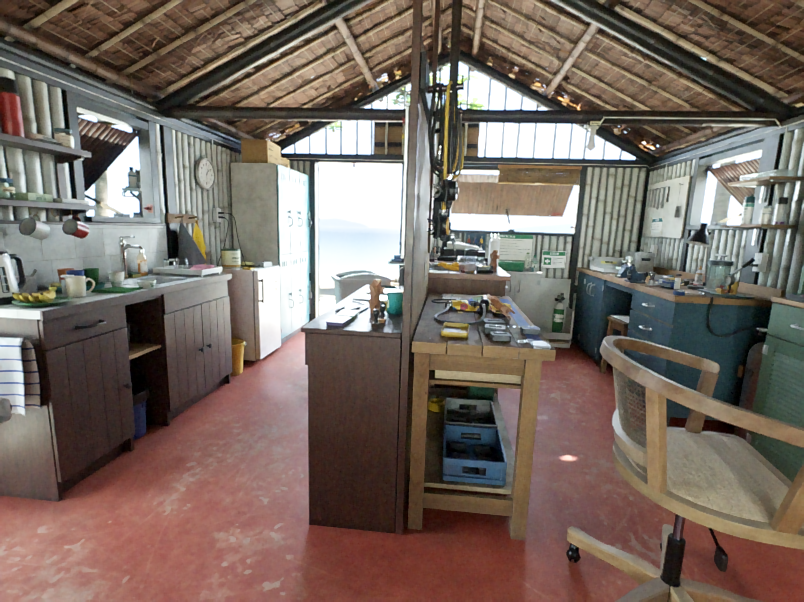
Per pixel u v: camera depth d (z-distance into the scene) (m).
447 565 1.586
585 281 4.439
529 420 1.640
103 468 2.122
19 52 2.065
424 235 2.164
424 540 1.709
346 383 1.649
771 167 2.763
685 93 3.353
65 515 1.779
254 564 1.559
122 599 1.397
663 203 4.114
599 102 4.193
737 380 2.719
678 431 1.512
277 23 3.017
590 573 1.572
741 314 2.648
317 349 1.637
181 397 2.666
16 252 2.076
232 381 3.342
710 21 2.536
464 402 2.418
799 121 2.546
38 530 1.689
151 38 2.630
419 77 1.433
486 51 4.479
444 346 1.592
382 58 4.240
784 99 2.733
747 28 2.416
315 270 5.057
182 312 2.632
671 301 2.723
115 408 2.131
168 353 2.519
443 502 1.756
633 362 1.162
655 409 1.095
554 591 1.487
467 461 1.775
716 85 2.713
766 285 2.794
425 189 2.052
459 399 2.418
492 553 1.653
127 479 2.040
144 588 1.441
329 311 1.953
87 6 2.211
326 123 4.734
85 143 2.678
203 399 2.985
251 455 2.288
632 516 1.900
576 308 4.703
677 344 2.718
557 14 3.190
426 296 2.697
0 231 1.997
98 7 2.284
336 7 2.830
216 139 3.785
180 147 3.309
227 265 3.702
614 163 4.527
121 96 2.715
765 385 2.275
